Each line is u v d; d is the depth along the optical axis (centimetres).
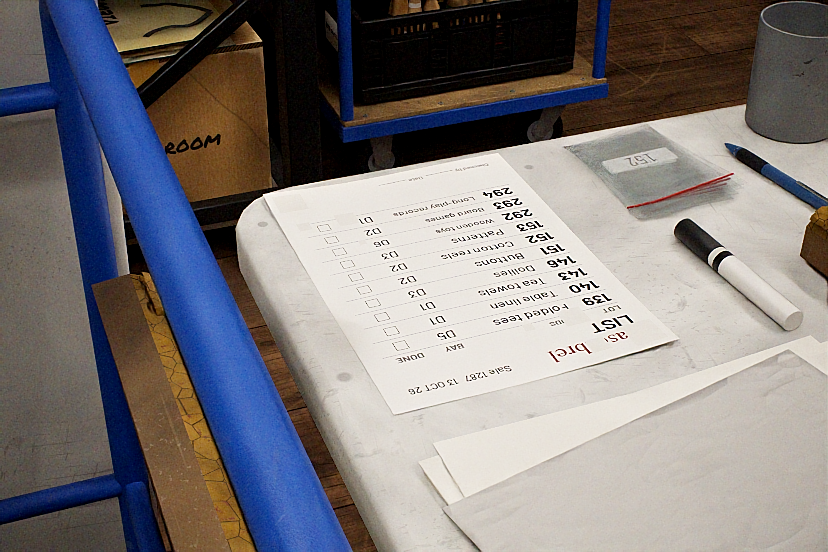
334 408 86.2
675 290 97.3
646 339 91.7
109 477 100.7
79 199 86.7
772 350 90.2
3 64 83.1
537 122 267.1
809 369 87.7
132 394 78.3
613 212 106.6
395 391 87.2
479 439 82.3
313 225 104.6
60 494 99.4
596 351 90.8
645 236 103.5
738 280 96.2
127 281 87.9
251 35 221.3
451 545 75.7
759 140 116.9
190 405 77.3
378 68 247.3
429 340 92.0
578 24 326.2
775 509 76.8
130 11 223.6
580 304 95.7
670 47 314.7
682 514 76.5
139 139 57.1
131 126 58.0
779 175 109.7
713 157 114.3
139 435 75.3
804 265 100.1
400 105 251.2
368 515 80.8
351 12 245.3
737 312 95.0
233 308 47.2
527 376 88.7
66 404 103.7
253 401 42.2
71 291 96.6
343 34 236.3
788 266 100.0
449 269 99.4
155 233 51.0
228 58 218.4
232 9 206.7
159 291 49.5
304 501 38.5
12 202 89.9
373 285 97.7
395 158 258.2
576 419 83.9
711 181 107.8
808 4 117.1
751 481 78.8
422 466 80.5
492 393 87.3
